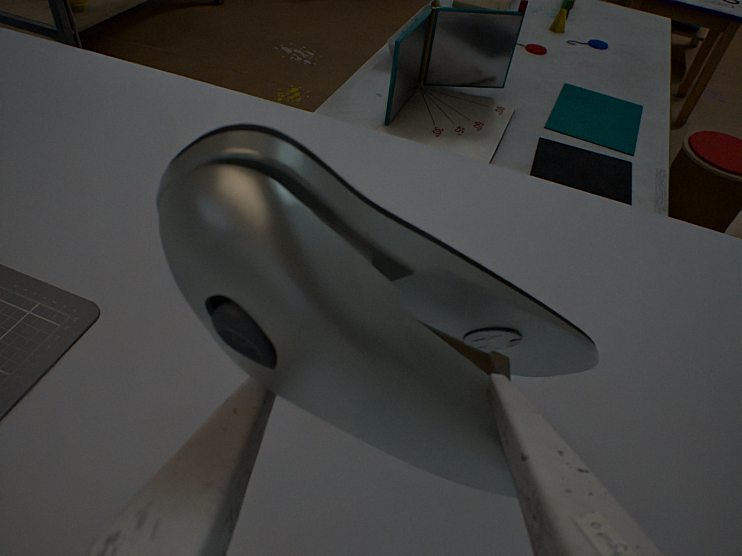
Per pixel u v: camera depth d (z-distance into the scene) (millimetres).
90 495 325
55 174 532
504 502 346
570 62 1451
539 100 1278
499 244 519
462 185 580
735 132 2472
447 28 1146
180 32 2651
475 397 152
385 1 3192
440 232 523
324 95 2336
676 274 513
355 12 3028
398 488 346
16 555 298
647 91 1374
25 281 431
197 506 94
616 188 1047
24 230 474
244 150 105
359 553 317
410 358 125
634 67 1473
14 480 326
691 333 462
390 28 2913
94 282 441
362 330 115
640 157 1143
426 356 140
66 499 322
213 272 107
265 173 109
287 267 106
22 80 651
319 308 109
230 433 117
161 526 89
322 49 2654
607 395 410
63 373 380
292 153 110
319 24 2865
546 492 105
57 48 716
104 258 460
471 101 1217
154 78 681
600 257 520
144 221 496
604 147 1157
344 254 116
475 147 1084
